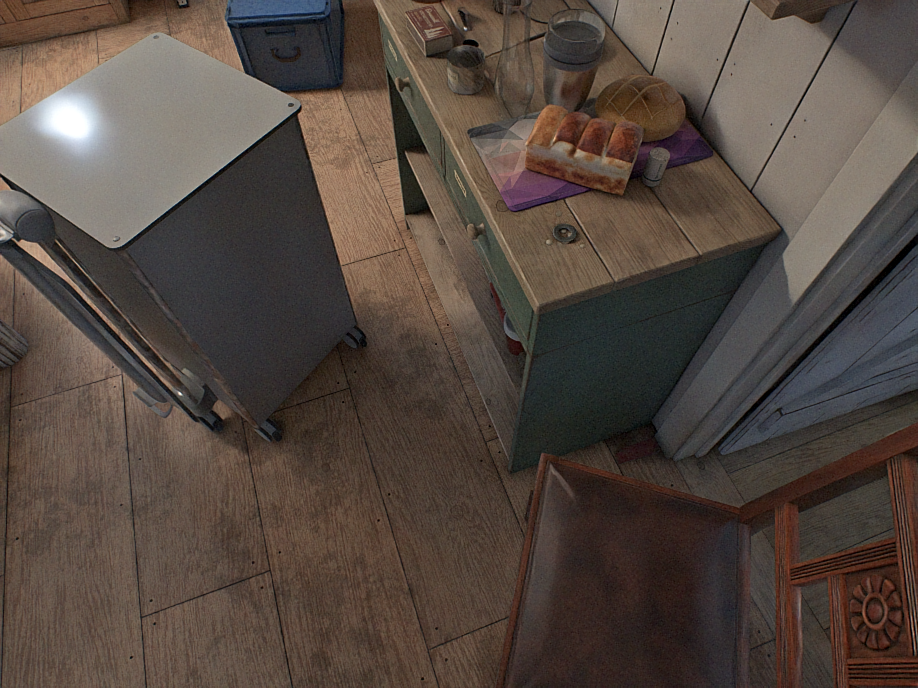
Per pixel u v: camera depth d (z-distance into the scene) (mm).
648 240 1004
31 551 1567
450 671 1418
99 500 1637
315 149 2363
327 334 1712
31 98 2541
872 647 757
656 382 1467
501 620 1475
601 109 1122
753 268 1126
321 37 2364
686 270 1036
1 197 1006
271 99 1165
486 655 1435
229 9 2307
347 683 1406
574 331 1077
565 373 1220
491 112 1178
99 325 1099
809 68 878
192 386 1626
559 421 1450
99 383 1825
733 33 997
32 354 1881
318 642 1452
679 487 1646
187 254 1124
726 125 1080
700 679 997
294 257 1404
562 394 1310
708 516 1148
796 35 882
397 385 1815
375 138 2395
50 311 1966
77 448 1716
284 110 1147
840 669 798
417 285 2012
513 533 1584
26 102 2528
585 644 1021
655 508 1150
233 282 1270
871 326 1133
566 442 1610
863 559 817
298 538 1581
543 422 1415
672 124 1101
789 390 1329
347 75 2609
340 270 1594
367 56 2679
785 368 1248
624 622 1035
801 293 1006
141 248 1030
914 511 757
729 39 1010
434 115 1201
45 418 1766
